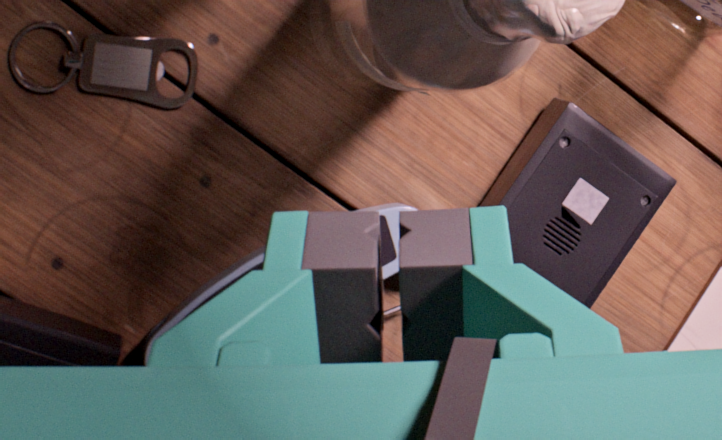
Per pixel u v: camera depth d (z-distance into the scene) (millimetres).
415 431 120
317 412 121
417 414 122
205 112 594
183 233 590
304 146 612
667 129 684
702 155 692
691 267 691
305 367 129
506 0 374
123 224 579
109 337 557
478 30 426
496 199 624
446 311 166
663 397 126
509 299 155
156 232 585
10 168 559
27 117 561
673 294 687
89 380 123
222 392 122
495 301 158
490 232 170
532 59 655
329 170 617
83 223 572
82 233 572
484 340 134
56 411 117
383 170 627
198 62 592
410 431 119
